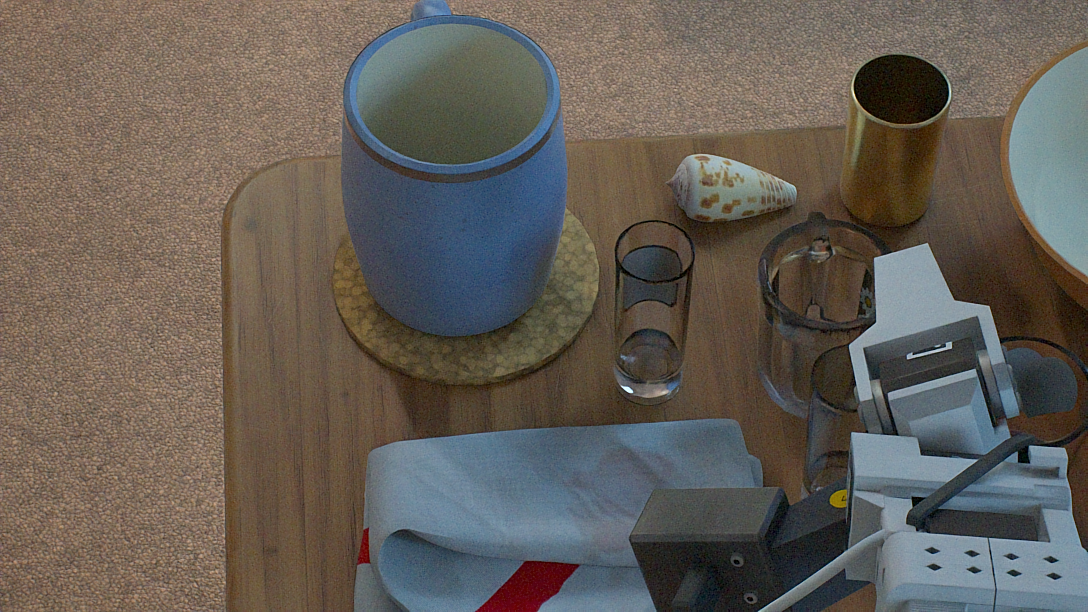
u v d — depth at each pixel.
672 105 1.815
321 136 1.795
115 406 1.659
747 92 1.823
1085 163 1.070
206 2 1.869
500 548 0.946
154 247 1.735
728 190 1.057
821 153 1.093
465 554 0.955
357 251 1.012
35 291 1.712
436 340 1.028
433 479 0.961
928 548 0.717
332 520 0.983
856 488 0.766
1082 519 0.987
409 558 0.950
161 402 1.661
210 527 1.606
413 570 0.947
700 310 1.043
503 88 1.019
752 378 1.024
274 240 1.062
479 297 1.002
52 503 1.615
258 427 1.007
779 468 0.999
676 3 1.873
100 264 1.726
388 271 0.999
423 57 1.009
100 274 1.721
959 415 0.796
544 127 0.964
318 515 0.984
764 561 0.786
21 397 1.662
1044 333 1.038
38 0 1.868
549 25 1.859
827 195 1.080
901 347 0.836
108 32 1.850
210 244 1.737
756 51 1.846
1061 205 1.057
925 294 0.848
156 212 1.753
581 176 1.084
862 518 0.761
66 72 1.827
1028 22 1.866
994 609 0.700
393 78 1.009
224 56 1.838
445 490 0.958
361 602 0.950
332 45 1.845
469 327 1.019
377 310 1.036
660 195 1.079
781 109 1.814
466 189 0.958
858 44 1.851
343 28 1.855
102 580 1.582
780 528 0.793
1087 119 1.071
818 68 1.837
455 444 0.979
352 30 1.854
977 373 0.805
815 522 0.791
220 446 1.641
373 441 1.004
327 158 1.090
